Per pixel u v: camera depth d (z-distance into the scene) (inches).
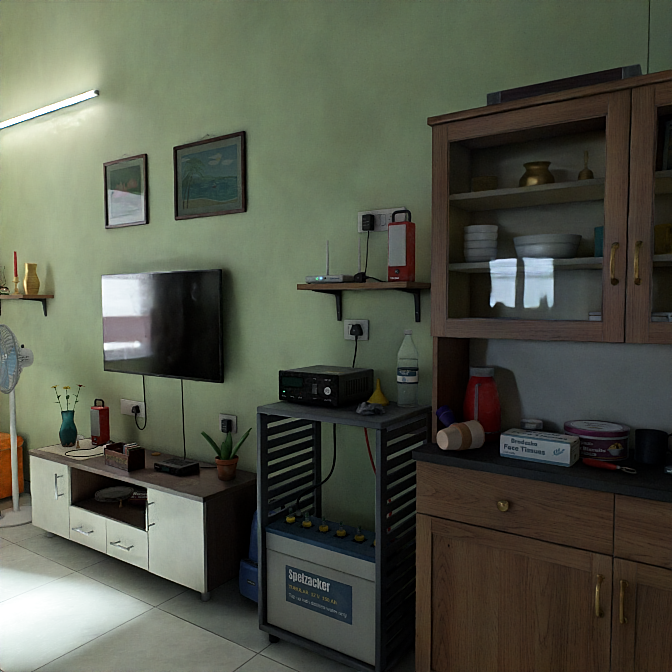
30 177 152.27
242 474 110.46
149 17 122.94
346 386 87.11
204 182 115.71
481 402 77.68
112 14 129.85
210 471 112.48
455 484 70.97
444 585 72.82
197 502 98.79
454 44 85.46
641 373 73.14
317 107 99.78
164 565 104.57
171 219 122.16
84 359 142.51
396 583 80.81
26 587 107.15
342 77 96.64
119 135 130.56
